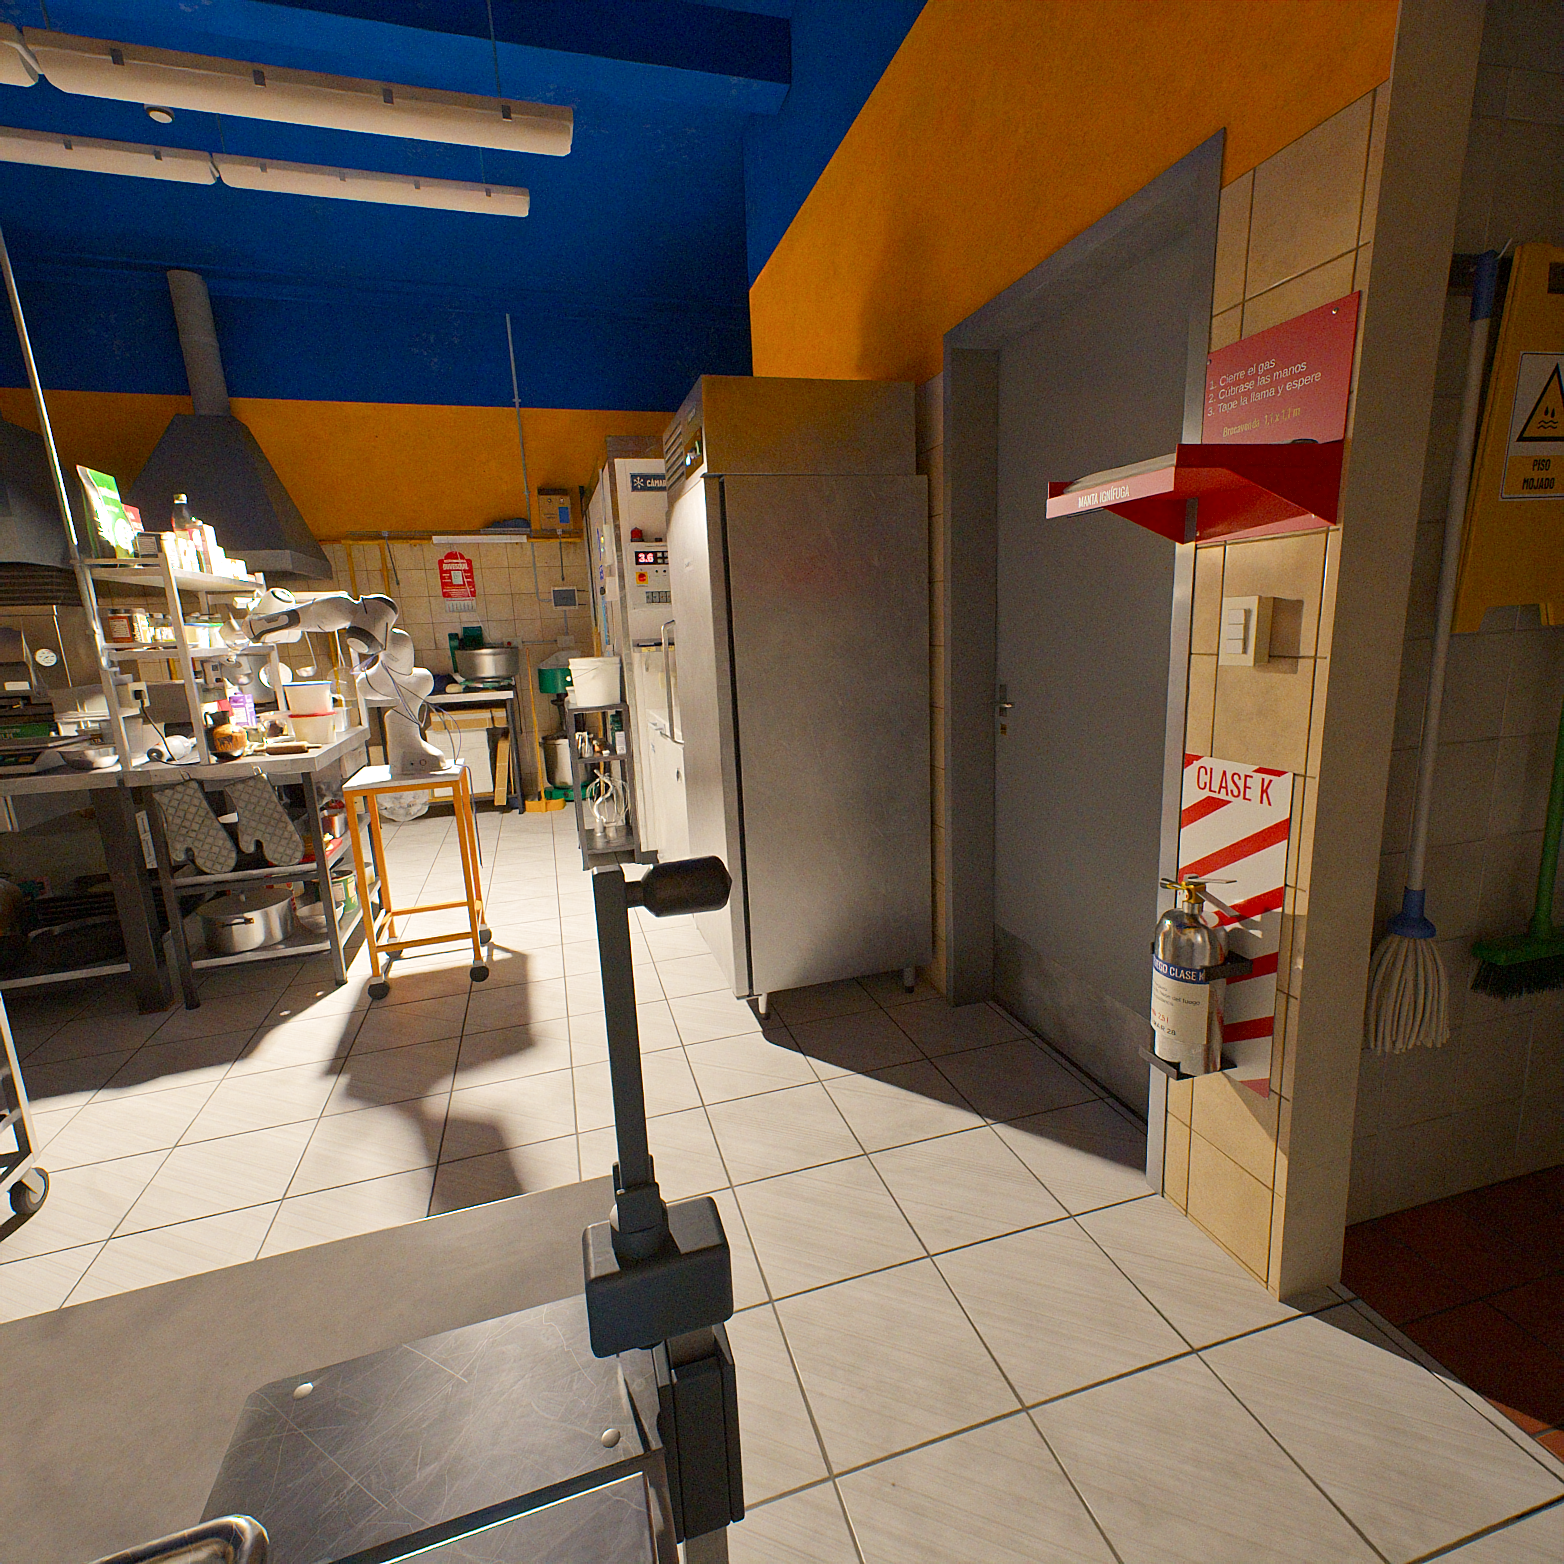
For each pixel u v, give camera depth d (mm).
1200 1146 1698
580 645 6523
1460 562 1412
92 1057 2699
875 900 2682
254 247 4937
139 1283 1738
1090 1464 1277
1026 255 1961
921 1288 1609
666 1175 1968
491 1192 1943
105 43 2044
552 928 3625
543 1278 526
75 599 5030
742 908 2554
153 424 5505
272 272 5237
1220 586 1501
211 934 3064
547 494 6150
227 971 3024
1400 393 1256
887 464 2427
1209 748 1562
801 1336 1516
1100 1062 2236
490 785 5903
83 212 4510
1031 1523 1201
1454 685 1536
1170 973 1531
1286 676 1389
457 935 3047
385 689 2943
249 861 3077
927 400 2480
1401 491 1291
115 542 2763
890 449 2422
